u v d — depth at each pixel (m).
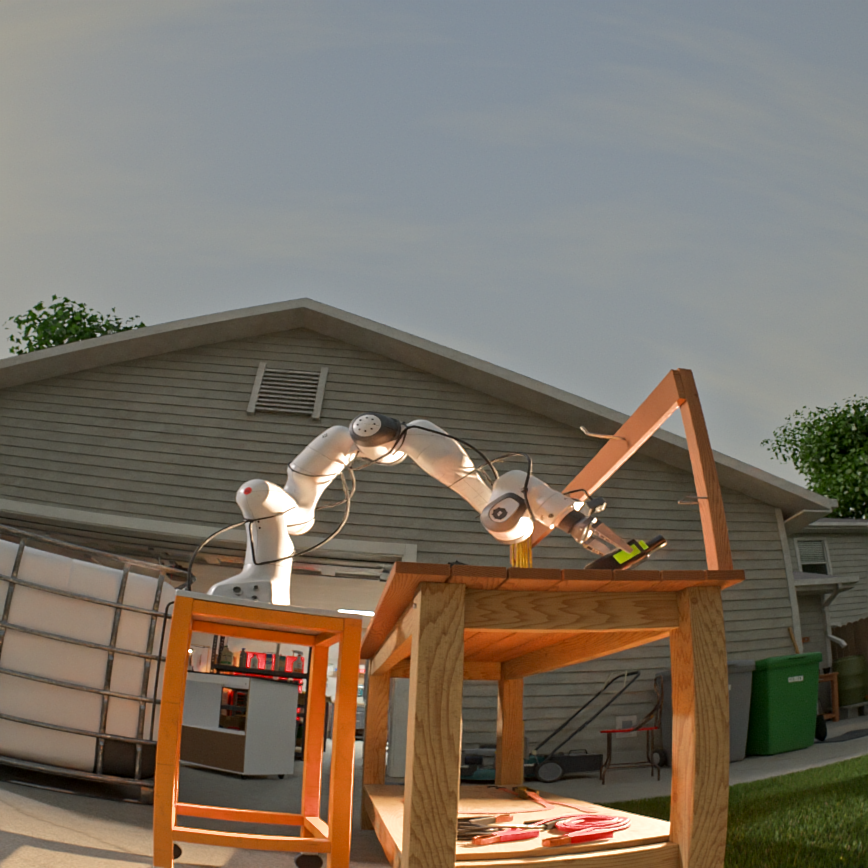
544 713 4.395
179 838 0.908
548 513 1.420
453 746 0.921
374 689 2.212
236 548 5.047
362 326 5.960
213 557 6.538
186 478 5.181
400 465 5.550
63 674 1.924
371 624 1.563
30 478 4.922
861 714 6.522
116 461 5.163
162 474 5.168
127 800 1.744
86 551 2.209
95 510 4.867
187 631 1.190
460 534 5.241
